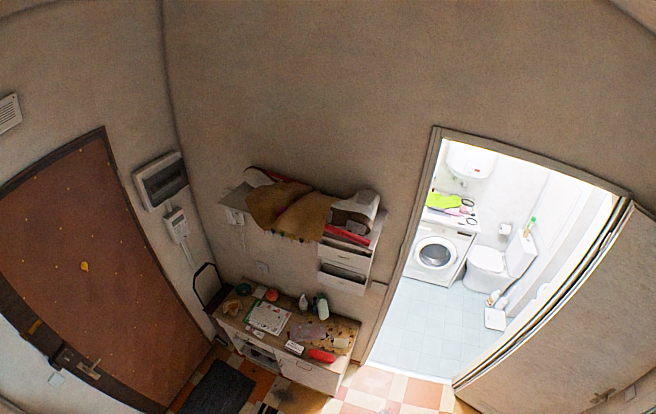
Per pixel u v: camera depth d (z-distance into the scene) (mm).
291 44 777
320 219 835
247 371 1801
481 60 594
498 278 2263
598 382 646
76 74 594
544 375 947
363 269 1160
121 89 830
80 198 746
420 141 809
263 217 868
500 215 2472
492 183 2337
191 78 1000
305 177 1070
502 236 2586
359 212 879
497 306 2304
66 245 696
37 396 409
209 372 1730
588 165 581
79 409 643
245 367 1829
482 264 2299
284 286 1612
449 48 614
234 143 1114
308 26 723
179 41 908
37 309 534
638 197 504
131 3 674
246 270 1694
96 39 611
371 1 614
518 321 1139
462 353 1946
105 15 592
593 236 700
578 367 762
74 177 702
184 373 1562
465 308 2369
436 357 1940
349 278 1288
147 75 934
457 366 1843
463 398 1549
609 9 285
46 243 597
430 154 808
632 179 497
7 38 227
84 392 715
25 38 305
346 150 932
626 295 546
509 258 2286
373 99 792
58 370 564
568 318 803
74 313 726
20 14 228
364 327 1546
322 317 1491
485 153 1825
